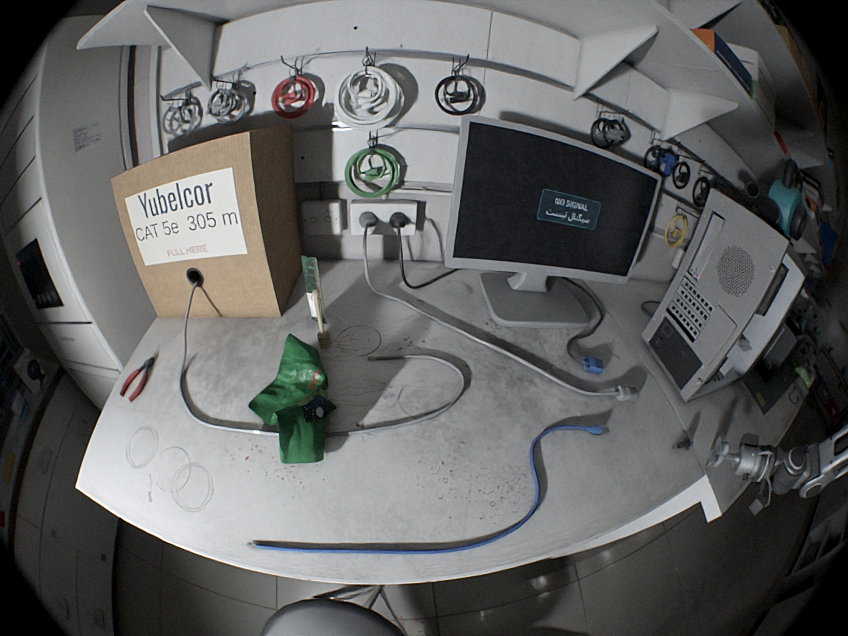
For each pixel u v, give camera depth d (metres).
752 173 0.469
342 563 0.224
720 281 0.320
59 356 0.351
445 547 0.251
